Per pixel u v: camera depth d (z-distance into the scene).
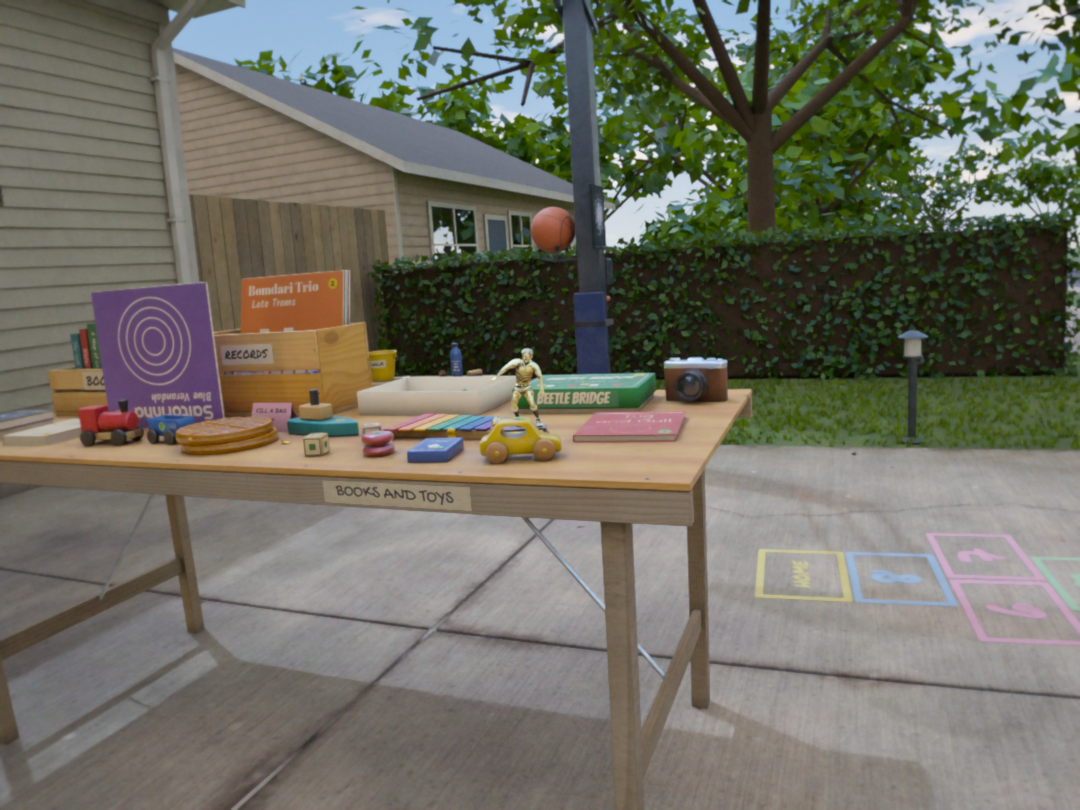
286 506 3.696
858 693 1.791
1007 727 1.605
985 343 5.943
